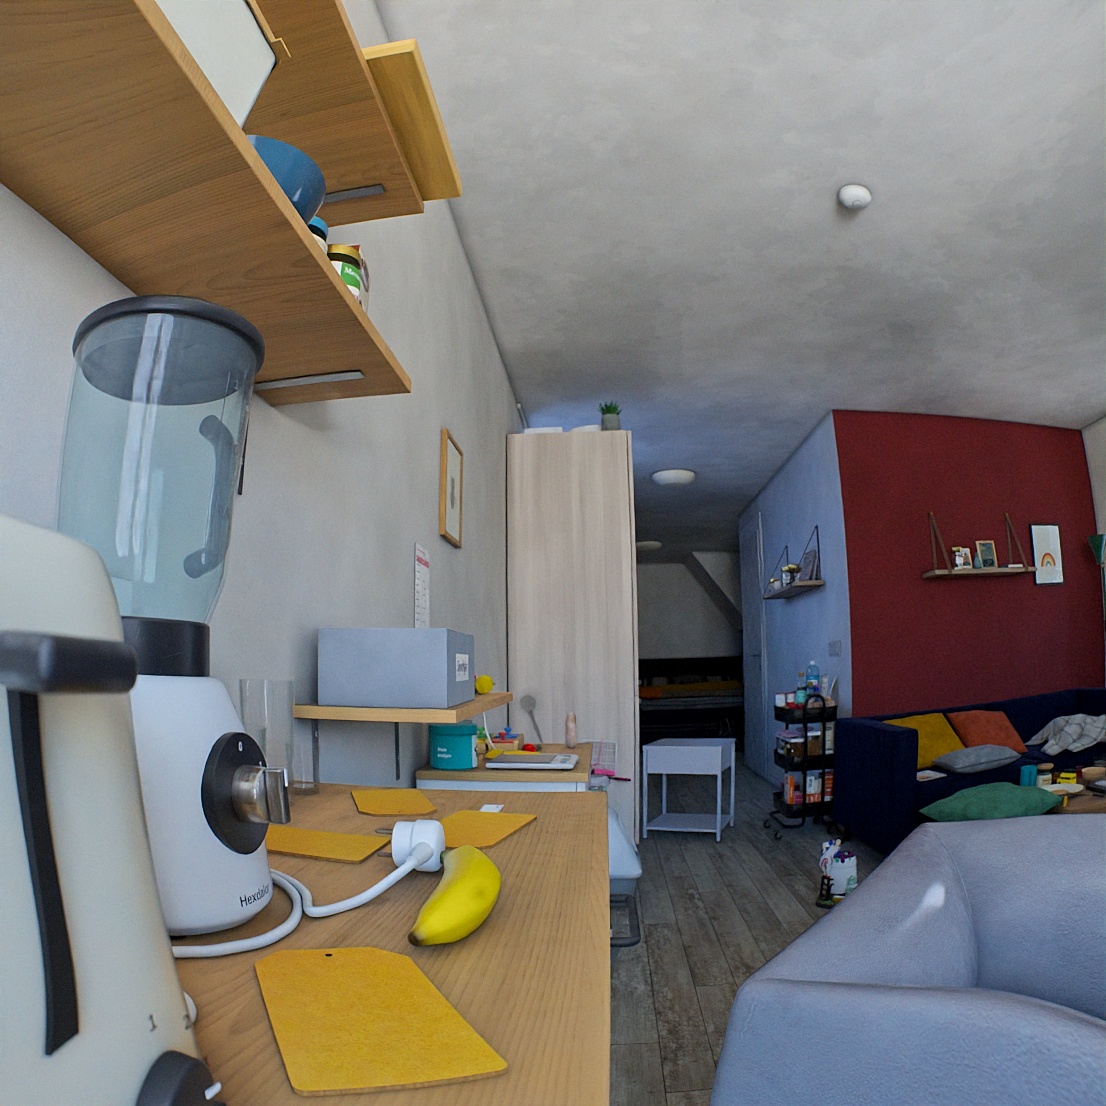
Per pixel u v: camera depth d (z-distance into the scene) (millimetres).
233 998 250
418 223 1679
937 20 1085
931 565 3701
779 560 5088
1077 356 2647
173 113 328
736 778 5823
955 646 3625
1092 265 1881
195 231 482
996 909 773
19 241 375
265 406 893
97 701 145
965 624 3635
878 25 1112
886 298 2511
